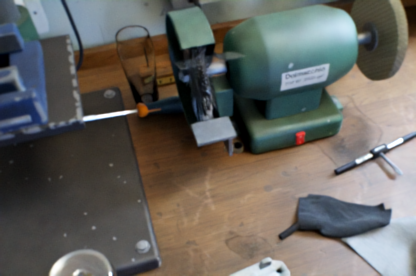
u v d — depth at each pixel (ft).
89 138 2.411
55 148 2.370
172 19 1.918
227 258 2.067
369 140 2.508
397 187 2.302
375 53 2.322
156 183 2.345
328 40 2.061
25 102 1.445
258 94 2.163
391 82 2.810
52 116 1.569
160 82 2.784
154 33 2.943
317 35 2.051
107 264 1.416
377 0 2.187
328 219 2.155
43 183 2.225
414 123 2.584
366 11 2.305
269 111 2.336
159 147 2.502
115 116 2.513
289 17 2.072
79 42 2.437
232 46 2.064
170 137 2.548
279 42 2.020
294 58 2.046
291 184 2.326
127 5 2.733
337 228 2.116
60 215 2.105
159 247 2.109
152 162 2.435
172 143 2.519
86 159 2.318
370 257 2.049
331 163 2.409
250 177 2.359
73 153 2.346
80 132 2.440
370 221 2.102
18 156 2.339
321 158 2.432
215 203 2.260
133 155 2.336
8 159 2.328
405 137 2.456
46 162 2.310
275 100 2.276
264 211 2.225
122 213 2.106
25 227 2.067
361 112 2.648
